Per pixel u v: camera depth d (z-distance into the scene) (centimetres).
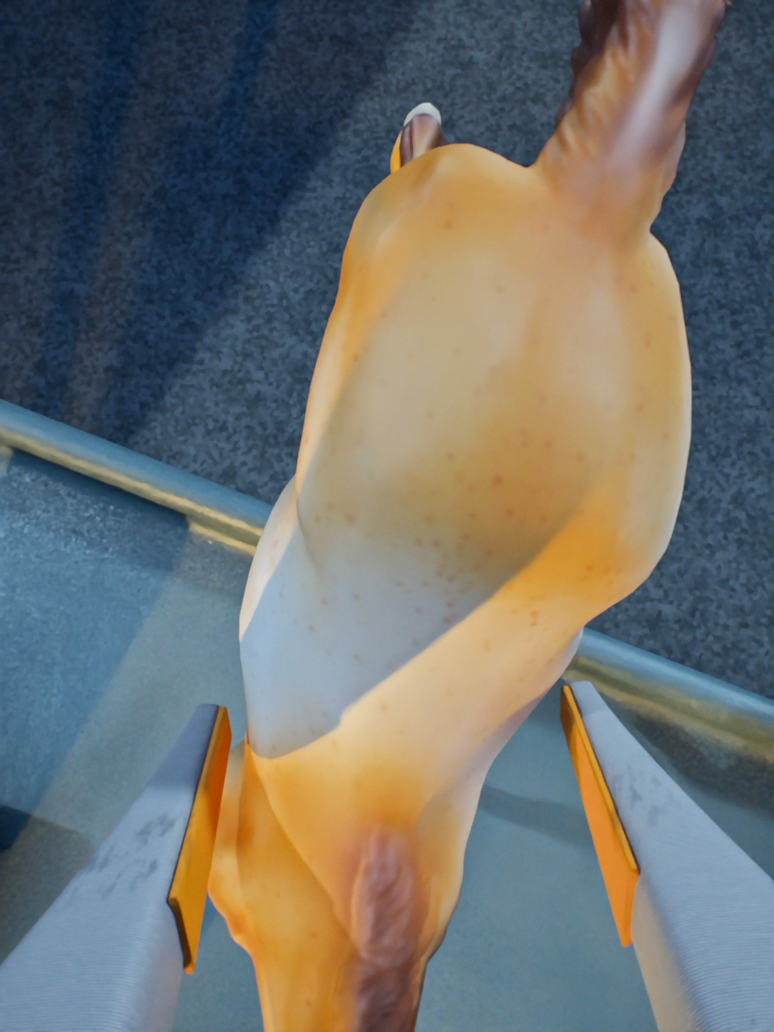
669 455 10.9
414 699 11.5
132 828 11.4
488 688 11.7
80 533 29.8
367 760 12.0
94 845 27.7
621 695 28.6
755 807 28.1
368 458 10.2
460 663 11.3
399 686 11.4
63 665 28.9
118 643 29.0
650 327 10.5
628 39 10.7
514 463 10.0
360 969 11.8
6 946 27.0
